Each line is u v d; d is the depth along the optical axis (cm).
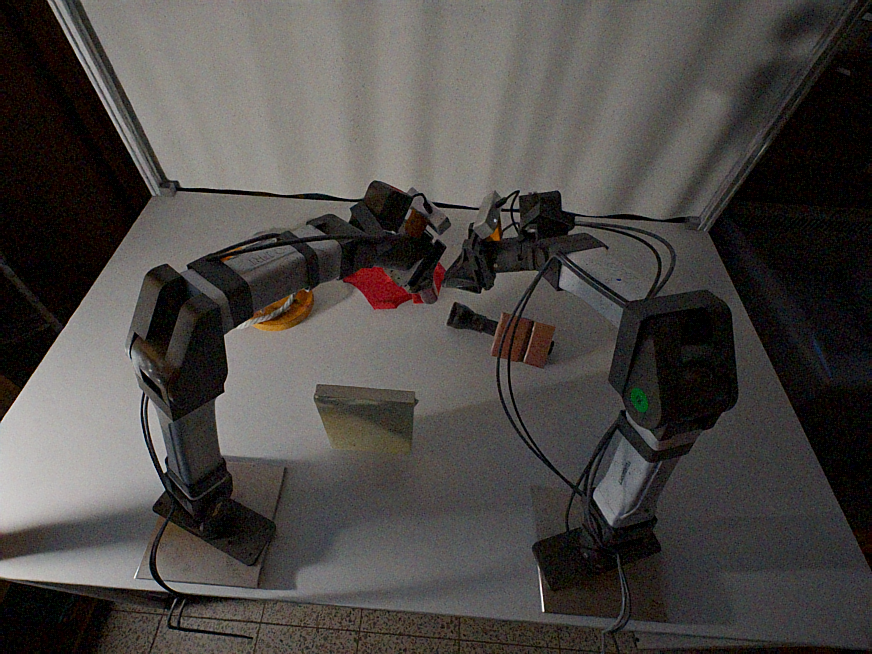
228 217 119.5
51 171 174.3
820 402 111.0
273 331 97.5
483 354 95.3
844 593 70.1
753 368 94.9
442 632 134.7
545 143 109.0
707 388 44.5
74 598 128.3
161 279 44.2
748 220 177.3
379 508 76.0
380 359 93.9
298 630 134.1
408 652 131.6
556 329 99.8
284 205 123.0
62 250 210.8
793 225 177.7
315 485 78.1
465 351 95.6
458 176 117.8
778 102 95.0
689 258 114.4
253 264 49.2
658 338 42.9
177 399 45.0
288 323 96.8
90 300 101.4
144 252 110.9
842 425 120.3
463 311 95.1
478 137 108.2
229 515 71.2
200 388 46.9
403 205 63.3
